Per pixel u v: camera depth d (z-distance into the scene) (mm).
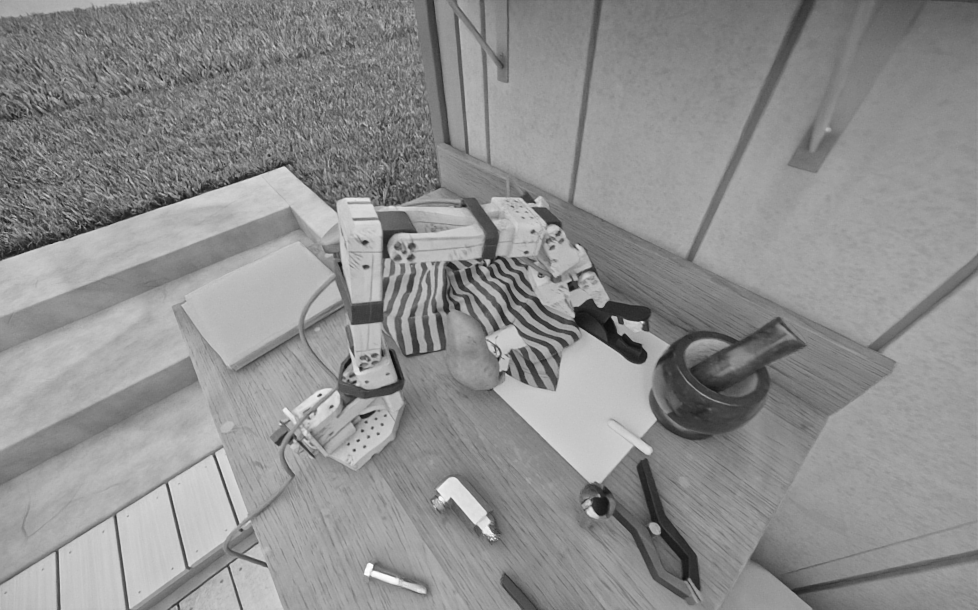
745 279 439
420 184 1892
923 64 264
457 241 280
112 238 1687
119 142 2415
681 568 319
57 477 1194
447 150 713
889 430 404
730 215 415
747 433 398
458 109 683
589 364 464
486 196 692
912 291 331
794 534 587
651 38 385
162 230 1715
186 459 1220
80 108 2963
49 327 1468
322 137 2329
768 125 348
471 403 436
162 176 2013
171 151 2286
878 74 280
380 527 350
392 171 2013
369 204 269
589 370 458
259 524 356
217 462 1239
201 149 2264
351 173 2048
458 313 364
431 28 611
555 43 470
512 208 315
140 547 1060
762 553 670
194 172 2093
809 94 316
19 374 1333
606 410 421
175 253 1613
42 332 1462
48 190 1983
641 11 380
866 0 194
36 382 1305
